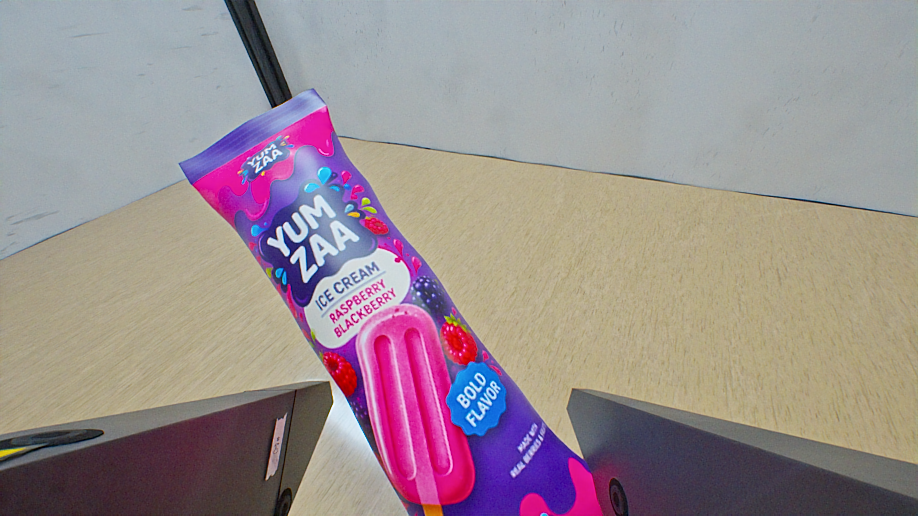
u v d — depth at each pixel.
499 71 0.502
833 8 0.312
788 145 0.389
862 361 0.251
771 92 0.367
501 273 0.363
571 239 0.397
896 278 0.308
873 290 0.300
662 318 0.298
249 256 0.432
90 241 0.501
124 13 0.527
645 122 0.450
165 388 0.290
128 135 0.571
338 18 0.578
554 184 0.502
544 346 0.287
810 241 0.356
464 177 0.548
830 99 0.350
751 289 0.314
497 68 0.501
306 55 0.670
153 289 0.398
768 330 0.279
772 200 0.419
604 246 0.381
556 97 0.484
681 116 0.424
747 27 0.346
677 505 0.056
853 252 0.338
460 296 0.342
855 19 0.310
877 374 0.243
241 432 0.059
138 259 0.451
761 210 0.406
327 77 0.680
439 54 0.530
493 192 0.501
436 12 0.493
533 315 0.314
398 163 0.617
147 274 0.422
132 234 0.505
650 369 0.262
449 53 0.521
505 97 0.522
